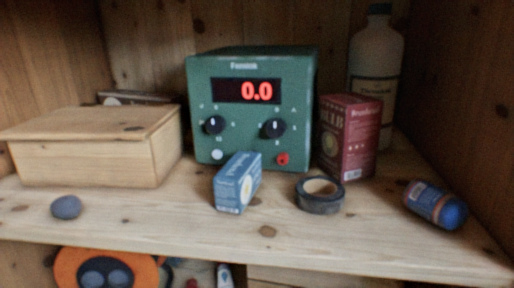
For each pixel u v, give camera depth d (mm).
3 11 441
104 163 393
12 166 462
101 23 653
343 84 615
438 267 261
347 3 560
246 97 386
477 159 324
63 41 552
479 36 327
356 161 390
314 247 288
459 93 366
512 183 269
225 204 341
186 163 471
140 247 310
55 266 469
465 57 354
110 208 361
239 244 296
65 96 560
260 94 380
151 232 317
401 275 269
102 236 314
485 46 315
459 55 368
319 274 458
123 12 635
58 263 467
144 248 310
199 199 373
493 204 295
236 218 335
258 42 612
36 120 428
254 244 295
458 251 278
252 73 374
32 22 488
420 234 301
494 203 293
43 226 332
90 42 621
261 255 288
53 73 532
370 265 271
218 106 402
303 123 381
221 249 293
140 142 377
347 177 394
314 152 495
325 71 612
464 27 358
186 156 496
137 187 403
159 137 408
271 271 478
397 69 447
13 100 460
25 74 479
